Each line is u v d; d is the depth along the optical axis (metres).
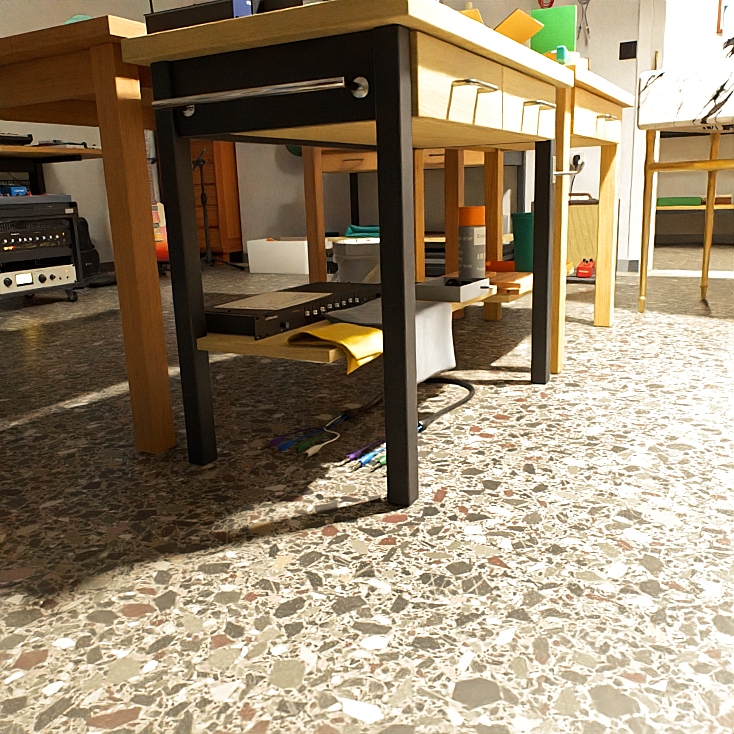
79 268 3.509
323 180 4.762
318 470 1.291
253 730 0.669
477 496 1.159
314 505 1.147
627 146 3.817
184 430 1.536
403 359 1.071
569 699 0.695
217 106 1.147
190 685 0.734
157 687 0.732
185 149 1.215
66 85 1.320
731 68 2.249
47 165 4.440
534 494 1.159
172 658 0.778
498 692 0.708
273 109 1.098
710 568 0.920
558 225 1.803
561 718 0.671
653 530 1.026
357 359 1.157
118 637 0.818
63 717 0.694
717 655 0.751
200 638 0.812
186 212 1.229
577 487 1.180
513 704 0.691
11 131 4.212
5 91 1.404
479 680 0.727
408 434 1.100
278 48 1.071
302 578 0.931
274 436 1.479
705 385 1.736
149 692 0.725
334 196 4.748
